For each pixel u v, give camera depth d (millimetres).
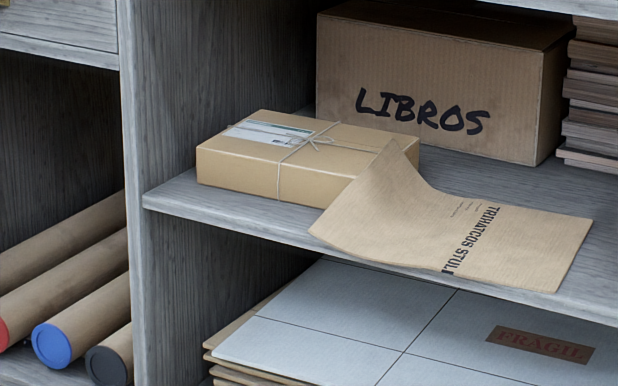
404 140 1619
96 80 2171
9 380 1772
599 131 1658
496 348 1683
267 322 1733
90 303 1817
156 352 1654
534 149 1675
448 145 1737
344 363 1634
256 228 1490
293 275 1968
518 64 1649
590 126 1661
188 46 1593
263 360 1636
